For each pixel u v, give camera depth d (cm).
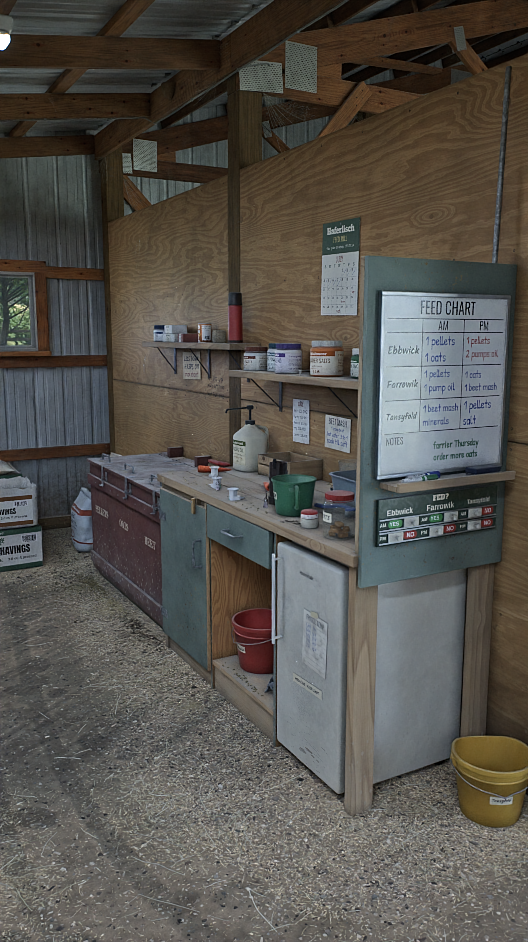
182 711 328.7
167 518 374.5
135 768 285.4
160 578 407.2
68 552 569.0
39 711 328.5
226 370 444.6
